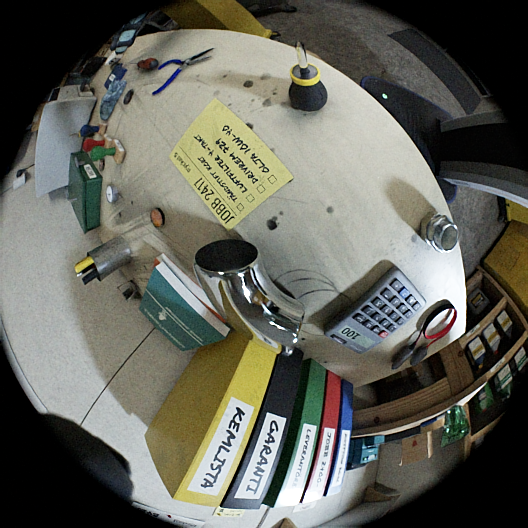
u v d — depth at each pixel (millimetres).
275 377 214
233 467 79
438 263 142
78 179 169
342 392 282
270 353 240
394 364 228
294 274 211
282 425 158
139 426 159
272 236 194
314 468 109
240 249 207
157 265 252
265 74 98
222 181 175
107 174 214
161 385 282
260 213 184
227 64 92
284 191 165
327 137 126
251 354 215
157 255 271
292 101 102
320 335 254
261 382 194
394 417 201
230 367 199
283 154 146
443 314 168
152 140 163
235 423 130
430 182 107
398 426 162
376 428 201
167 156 173
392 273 161
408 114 293
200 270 146
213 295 156
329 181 148
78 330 187
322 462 122
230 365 204
